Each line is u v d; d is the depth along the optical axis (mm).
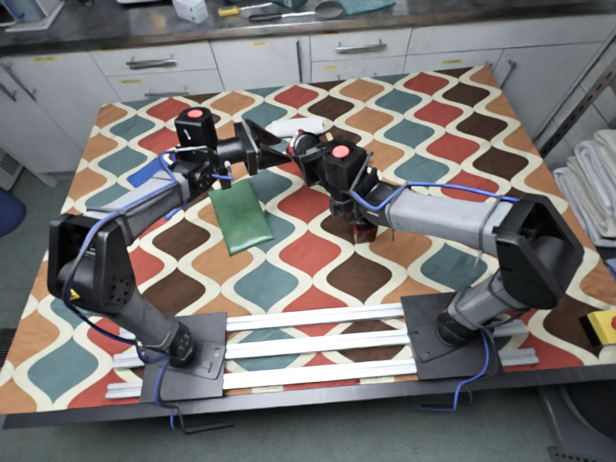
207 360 727
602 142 1002
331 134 1124
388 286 835
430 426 1274
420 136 1093
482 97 1171
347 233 921
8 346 1537
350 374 708
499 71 1375
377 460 1230
